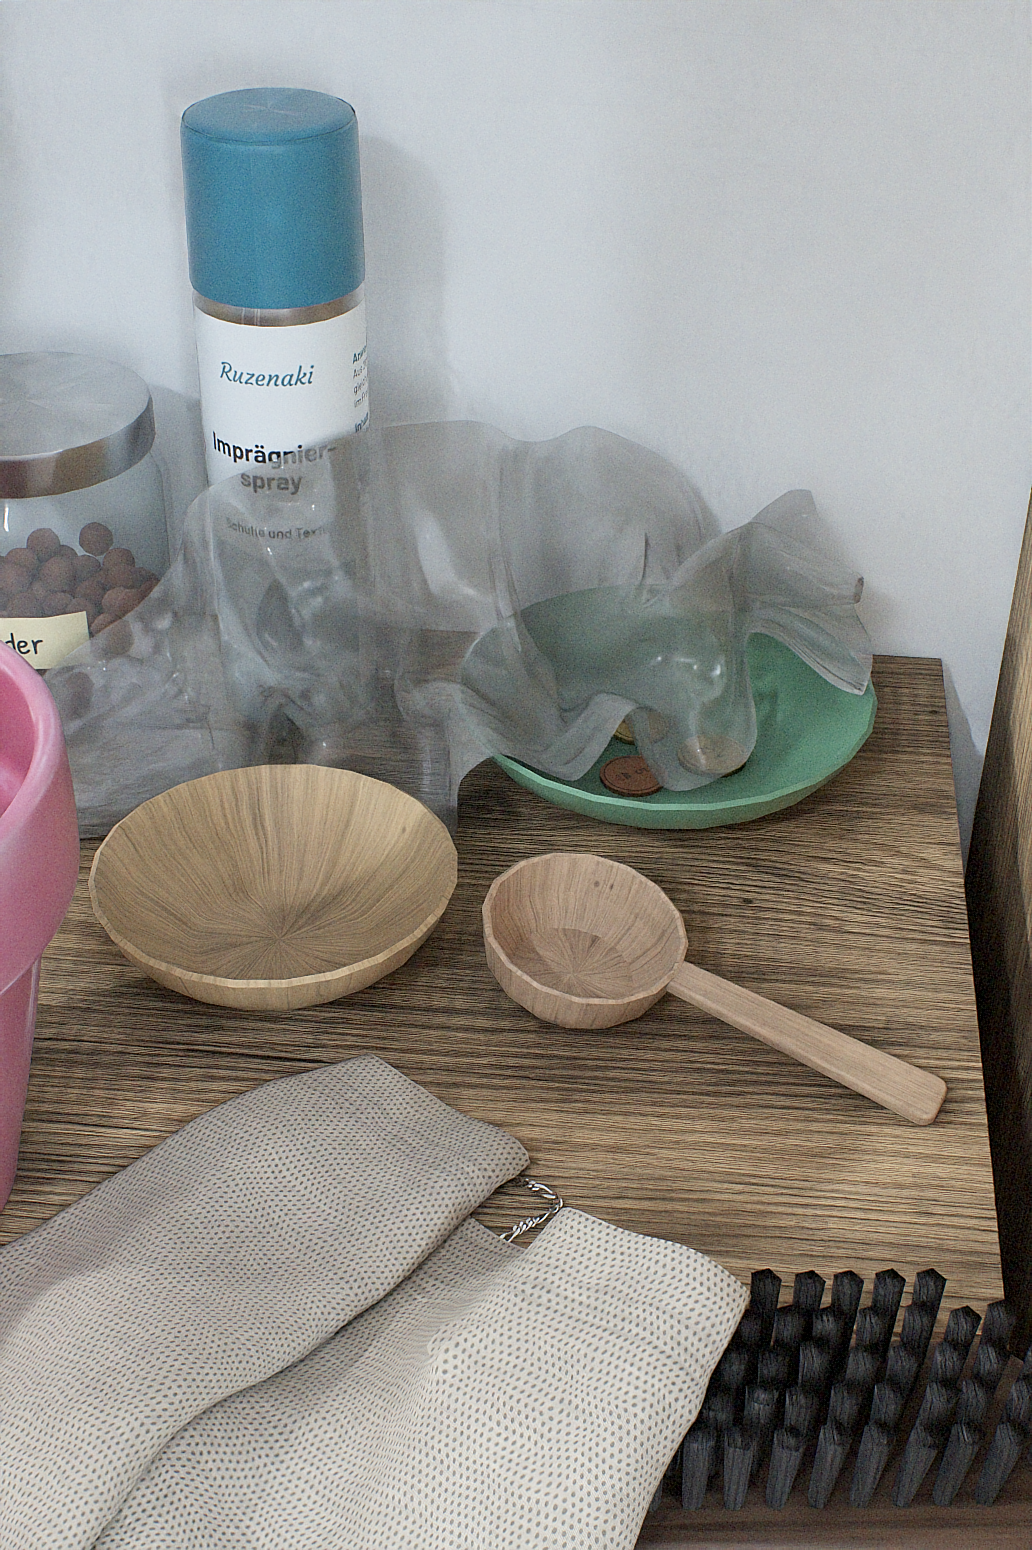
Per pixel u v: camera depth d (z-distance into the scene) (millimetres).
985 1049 681
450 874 562
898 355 661
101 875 562
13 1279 478
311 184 570
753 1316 430
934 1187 511
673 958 556
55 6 629
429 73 628
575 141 634
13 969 428
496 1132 514
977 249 639
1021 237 635
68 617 632
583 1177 513
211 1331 438
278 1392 443
